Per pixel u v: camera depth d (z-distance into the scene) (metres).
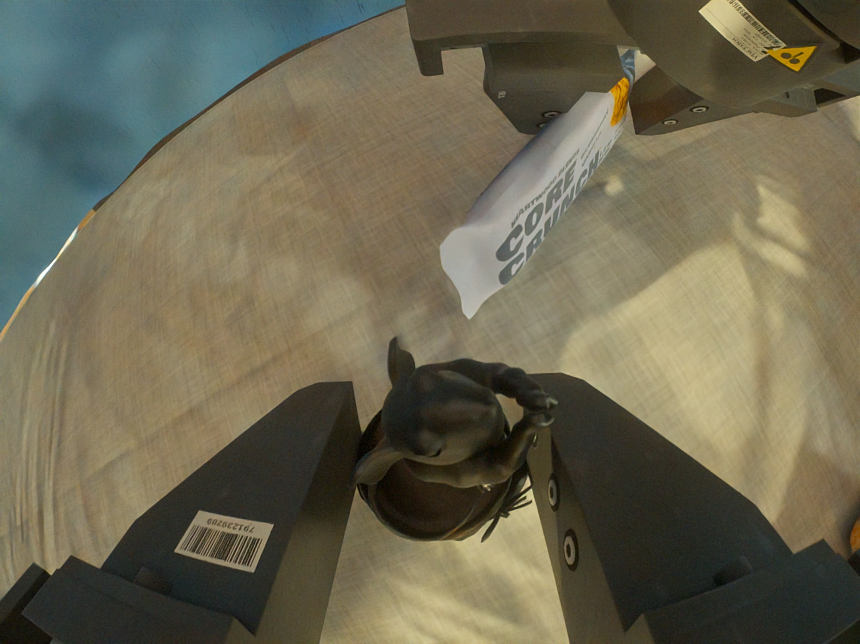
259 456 0.067
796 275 0.122
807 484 0.092
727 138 0.157
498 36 0.060
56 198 0.254
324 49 0.274
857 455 0.086
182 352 0.181
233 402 0.162
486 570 0.117
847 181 0.127
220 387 0.167
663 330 0.133
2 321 0.294
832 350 0.106
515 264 0.131
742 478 0.104
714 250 0.138
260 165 0.221
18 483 0.190
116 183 0.288
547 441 0.073
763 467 0.102
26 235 0.244
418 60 0.070
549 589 0.109
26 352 0.250
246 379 0.165
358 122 0.213
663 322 0.134
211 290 0.190
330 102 0.231
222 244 0.201
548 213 0.129
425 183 0.182
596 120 0.113
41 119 0.175
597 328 0.140
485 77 0.085
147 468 0.161
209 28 0.223
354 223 0.182
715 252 0.138
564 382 0.090
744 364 0.119
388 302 0.162
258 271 0.186
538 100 0.102
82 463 0.175
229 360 0.171
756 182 0.143
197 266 0.201
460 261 0.110
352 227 0.181
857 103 0.142
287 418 0.081
